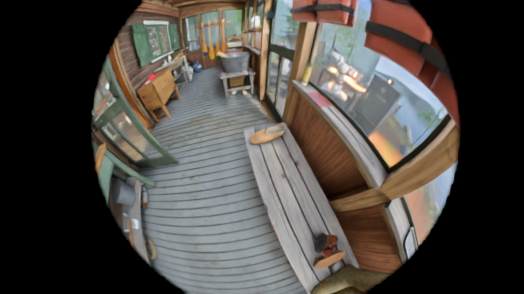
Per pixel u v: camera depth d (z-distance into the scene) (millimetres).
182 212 583
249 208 777
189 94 1860
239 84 2167
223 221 650
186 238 421
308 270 218
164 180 721
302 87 595
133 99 621
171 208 560
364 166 292
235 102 1742
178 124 1280
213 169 963
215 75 2579
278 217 437
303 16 310
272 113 1633
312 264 244
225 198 796
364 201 306
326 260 228
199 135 1214
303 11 288
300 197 517
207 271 248
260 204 812
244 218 705
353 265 177
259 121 1494
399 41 72
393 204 170
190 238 438
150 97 877
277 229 392
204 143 1149
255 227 664
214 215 669
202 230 537
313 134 736
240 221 681
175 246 304
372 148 328
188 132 1215
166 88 1177
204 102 1689
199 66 2680
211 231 557
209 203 729
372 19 101
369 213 312
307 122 776
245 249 509
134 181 383
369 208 319
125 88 432
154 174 706
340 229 374
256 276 323
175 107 1539
